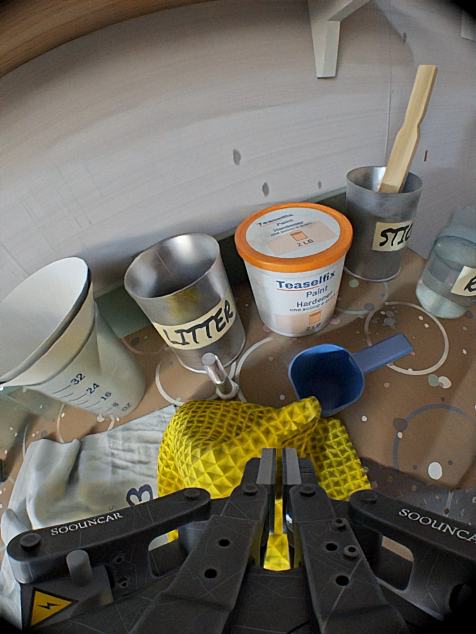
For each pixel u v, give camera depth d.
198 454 0.142
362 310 0.297
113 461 0.237
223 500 0.069
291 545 0.058
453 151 0.389
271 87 0.228
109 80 0.174
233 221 0.336
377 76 0.244
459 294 0.211
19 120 0.162
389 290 0.306
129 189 0.256
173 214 0.297
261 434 0.147
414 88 0.198
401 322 0.269
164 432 0.235
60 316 0.250
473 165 0.445
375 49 0.215
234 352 0.289
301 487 0.065
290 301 0.245
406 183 0.263
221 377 0.229
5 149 0.172
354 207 0.271
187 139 0.242
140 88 0.190
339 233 0.219
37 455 0.244
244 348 0.305
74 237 0.264
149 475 0.217
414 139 0.222
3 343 0.201
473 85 0.281
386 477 0.169
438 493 0.144
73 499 0.196
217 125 0.242
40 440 0.269
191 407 0.223
